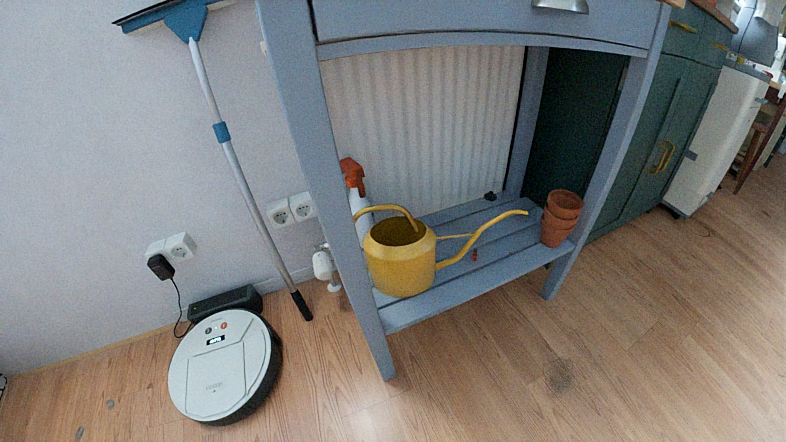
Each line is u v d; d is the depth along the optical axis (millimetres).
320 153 228
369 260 485
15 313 410
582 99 553
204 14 337
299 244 796
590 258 900
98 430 455
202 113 472
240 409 517
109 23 277
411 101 541
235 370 572
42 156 318
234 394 527
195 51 362
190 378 546
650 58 317
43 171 333
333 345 715
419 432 545
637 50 305
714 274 782
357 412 582
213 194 588
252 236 708
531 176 810
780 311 600
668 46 420
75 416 462
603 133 542
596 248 934
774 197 1166
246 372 570
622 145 429
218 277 736
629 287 792
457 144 662
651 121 583
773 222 975
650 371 580
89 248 485
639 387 556
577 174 646
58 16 208
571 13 231
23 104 243
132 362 636
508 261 590
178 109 442
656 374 570
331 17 166
